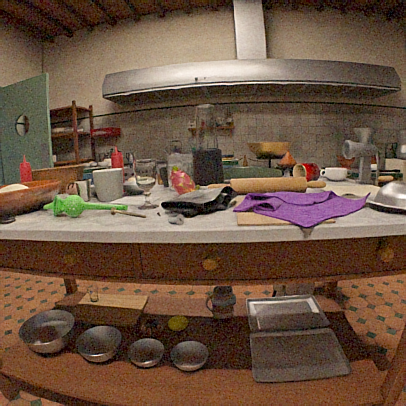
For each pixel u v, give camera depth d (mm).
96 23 3074
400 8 2279
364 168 1029
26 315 1538
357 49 2838
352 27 2774
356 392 703
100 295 1454
